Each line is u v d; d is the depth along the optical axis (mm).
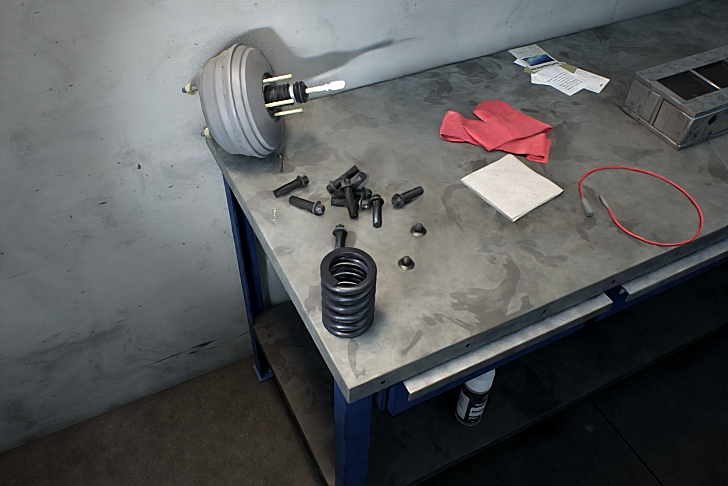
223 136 1166
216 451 1758
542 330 1055
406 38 1439
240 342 1908
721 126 1344
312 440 1502
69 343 1580
